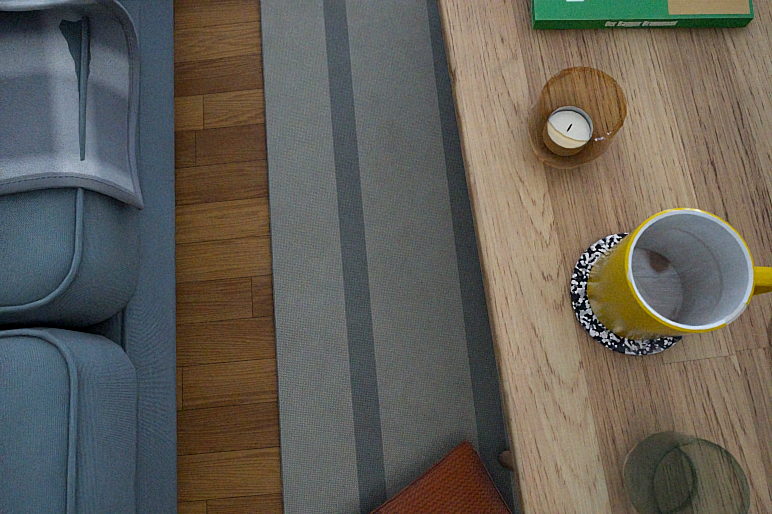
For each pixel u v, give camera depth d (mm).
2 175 486
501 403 852
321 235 918
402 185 932
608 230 479
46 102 505
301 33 999
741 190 483
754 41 512
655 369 454
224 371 884
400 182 933
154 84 743
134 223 583
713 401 447
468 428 846
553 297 469
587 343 460
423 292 892
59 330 495
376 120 958
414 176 934
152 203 702
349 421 854
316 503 831
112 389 510
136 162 601
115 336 605
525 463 442
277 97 974
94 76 539
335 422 855
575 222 482
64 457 452
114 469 500
